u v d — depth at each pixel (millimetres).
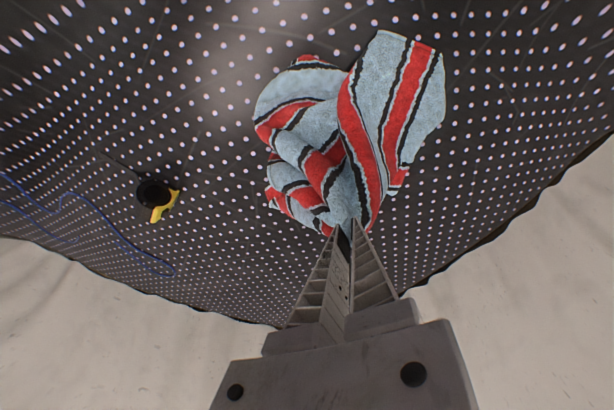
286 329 88
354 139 214
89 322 479
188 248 475
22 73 202
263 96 234
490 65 225
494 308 394
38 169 303
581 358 235
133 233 440
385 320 69
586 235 266
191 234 442
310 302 114
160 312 638
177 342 609
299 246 470
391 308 72
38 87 212
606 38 188
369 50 215
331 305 103
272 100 239
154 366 525
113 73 217
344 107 229
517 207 400
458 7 182
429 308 556
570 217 300
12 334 369
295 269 531
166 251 484
